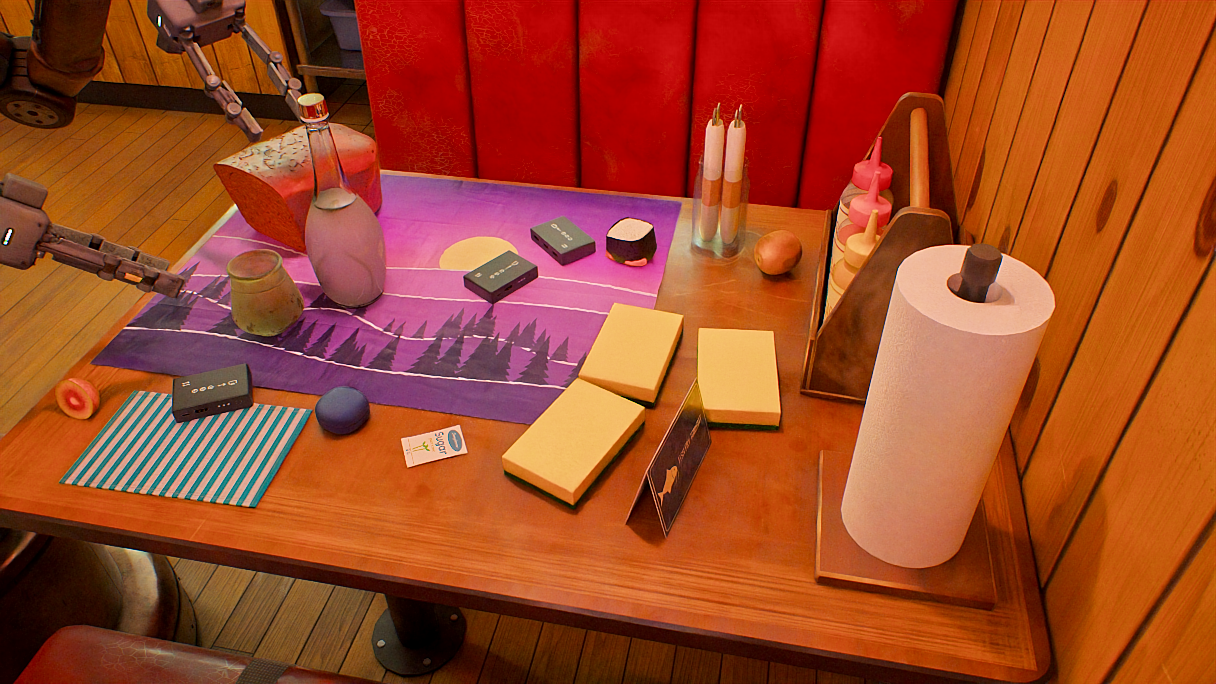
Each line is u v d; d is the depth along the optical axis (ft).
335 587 5.657
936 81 5.332
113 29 10.332
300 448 3.205
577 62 5.765
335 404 3.223
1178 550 1.936
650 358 3.398
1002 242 3.702
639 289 3.867
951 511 2.543
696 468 3.078
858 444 2.662
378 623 5.428
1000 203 3.812
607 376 3.325
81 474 3.112
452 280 3.962
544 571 2.788
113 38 10.409
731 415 3.204
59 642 3.740
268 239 4.236
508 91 5.896
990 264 2.162
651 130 5.848
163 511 2.994
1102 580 2.309
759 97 5.579
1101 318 2.531
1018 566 2.775
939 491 2.480
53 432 3.286
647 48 5.548
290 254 4.135
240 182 3.996
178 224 8.955
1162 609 1.975
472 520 2.945
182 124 10.649
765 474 3.078
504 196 4.504
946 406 2.283
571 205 4.428
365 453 3.182
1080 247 2.771
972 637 2.591
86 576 4.457
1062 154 3.058
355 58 10.261
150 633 4.728
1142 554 2.103
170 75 10.584
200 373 3.401
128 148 10.206
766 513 2.948
